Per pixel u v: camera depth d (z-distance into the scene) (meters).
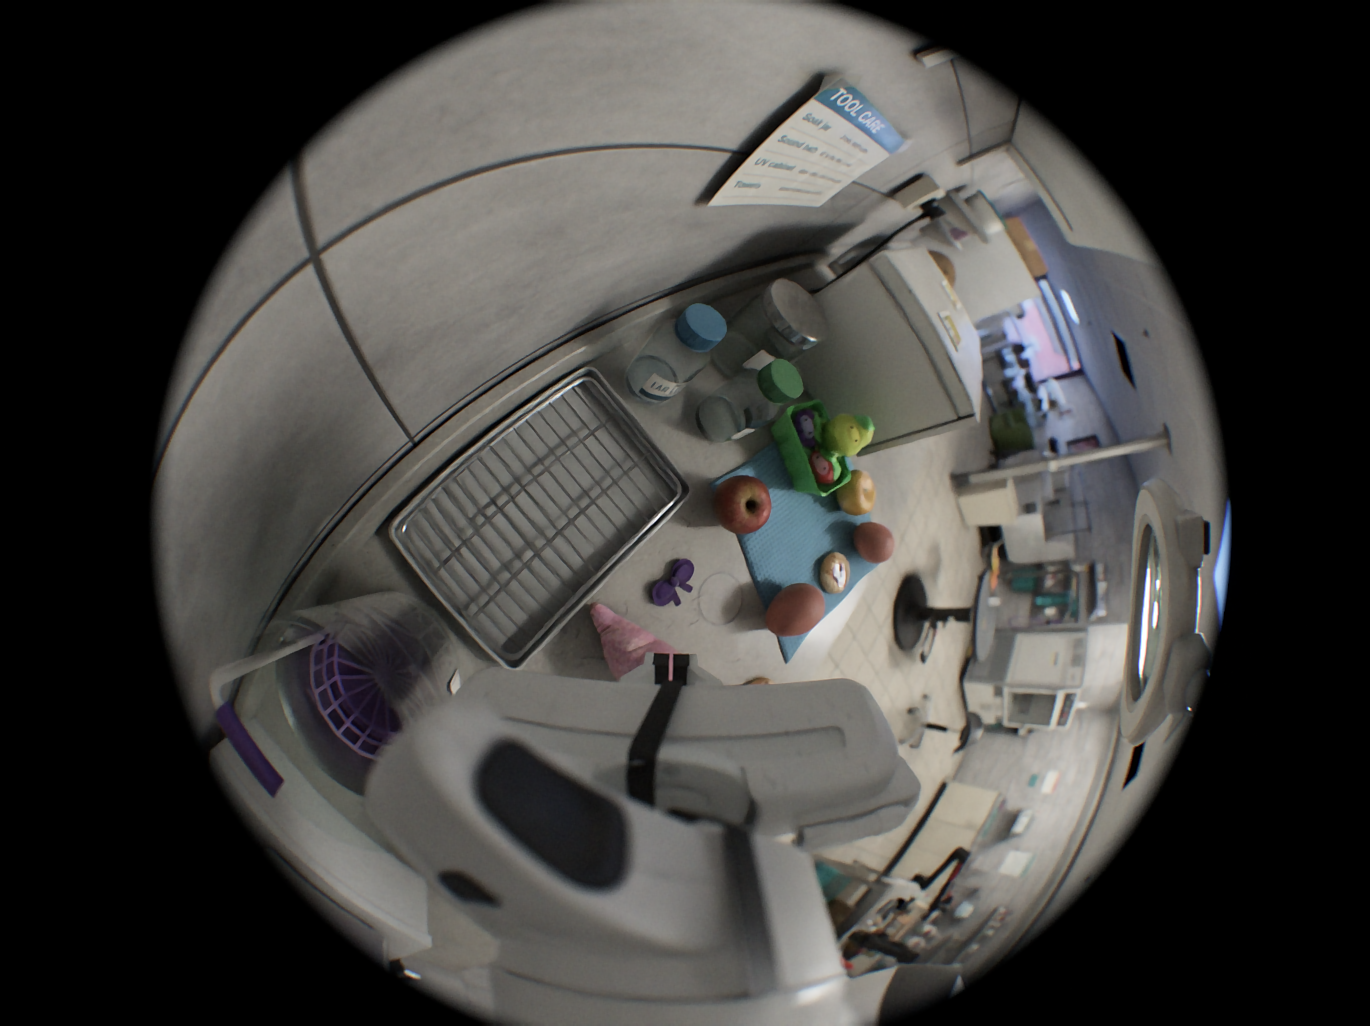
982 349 4.181
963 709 2.806
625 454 0.351
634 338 0.367
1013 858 1.137
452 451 0.256
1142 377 0.753
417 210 0.059
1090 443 2.631
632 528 0.347
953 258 0.979
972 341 0.403
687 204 0.180
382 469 0.201
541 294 0.188
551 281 0.182
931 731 2.349
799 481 0.437
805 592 0.381
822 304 0.370
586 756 0.107
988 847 1.574
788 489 0.452
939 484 2.587
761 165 0.147
